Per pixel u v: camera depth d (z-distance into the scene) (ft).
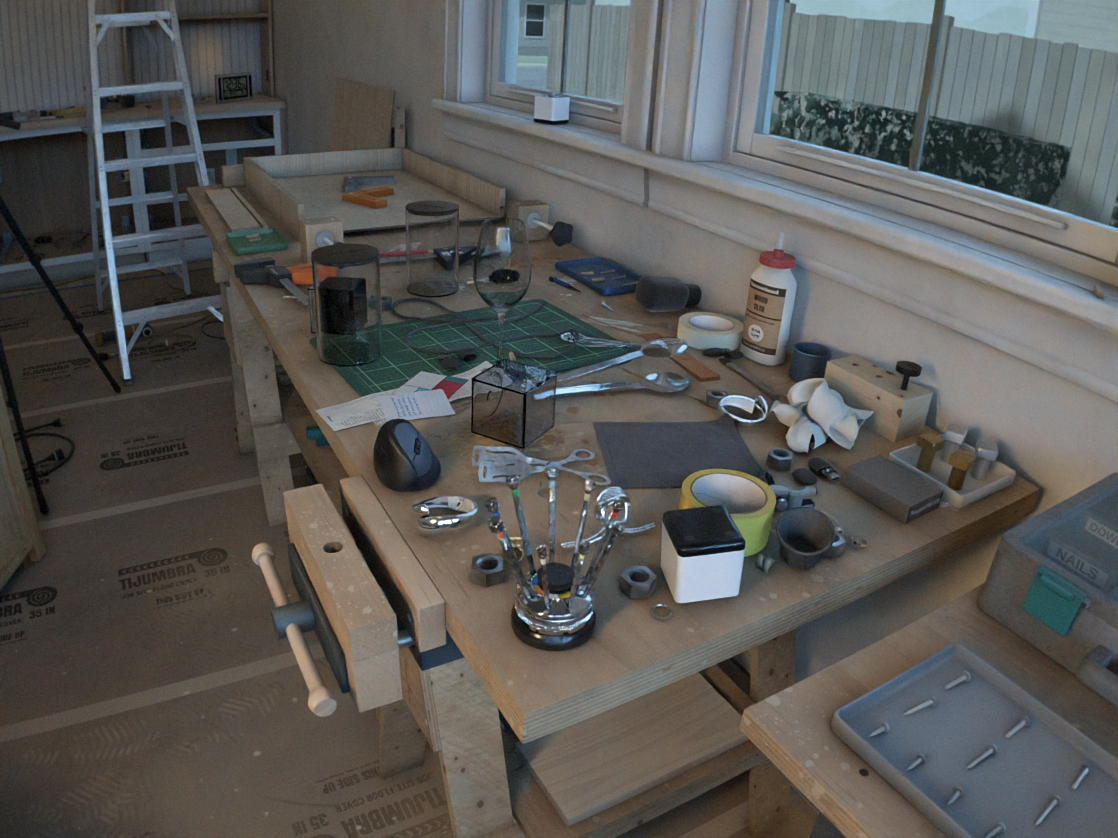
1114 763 1.822
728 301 4.905
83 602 6.214
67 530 7.077
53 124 12.358
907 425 3.524
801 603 2.507
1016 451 3.375
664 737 4.137
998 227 3.503
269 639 6.072
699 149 4.939
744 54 4.704
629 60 5.225
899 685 2.139
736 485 2.885
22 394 9.542
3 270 12.927
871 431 3.611
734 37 4.717
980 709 2.061
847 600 2.664
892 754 1.923
